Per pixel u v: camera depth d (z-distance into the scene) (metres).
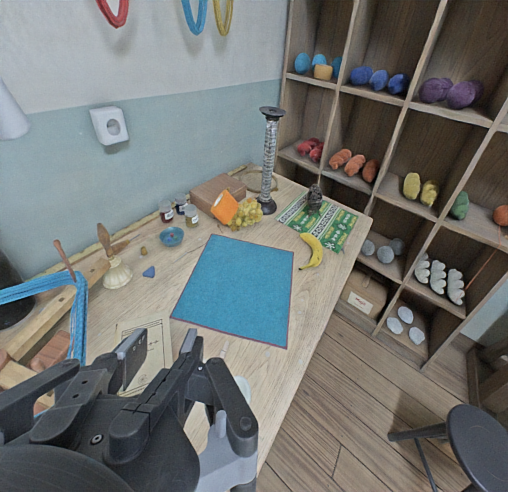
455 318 1.269
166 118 0.812
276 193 1.121
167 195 0.931
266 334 0.597
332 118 1.173
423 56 0.886
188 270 0.723
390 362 1.467
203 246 0.807
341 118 1.291
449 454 1.161
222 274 0.723
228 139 1.122
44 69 0.522
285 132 1.448
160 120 0.796
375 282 1.561
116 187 0.749
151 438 0.090
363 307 1.555
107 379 0.122
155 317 0.574
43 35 0.503
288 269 0.768
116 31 0.608
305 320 0.641
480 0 0.957
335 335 1.560
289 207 1.037
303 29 1.220
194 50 0.811
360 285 1.527
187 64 0.808
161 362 0.501
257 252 0.810
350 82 1.204
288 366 0.548
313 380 1.346
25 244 0.601
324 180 1.444
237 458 0.092
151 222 0.869
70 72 0.561
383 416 1.250
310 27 1.271
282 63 1.279
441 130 1.191
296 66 1.209
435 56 1.099
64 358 0.504
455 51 1.055
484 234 1.015
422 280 1.273
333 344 1.513
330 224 0.979
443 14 0.867
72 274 0.507
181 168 0.943
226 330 0.593
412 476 1.086
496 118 0.836
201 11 0.715
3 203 0.541
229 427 0.098
